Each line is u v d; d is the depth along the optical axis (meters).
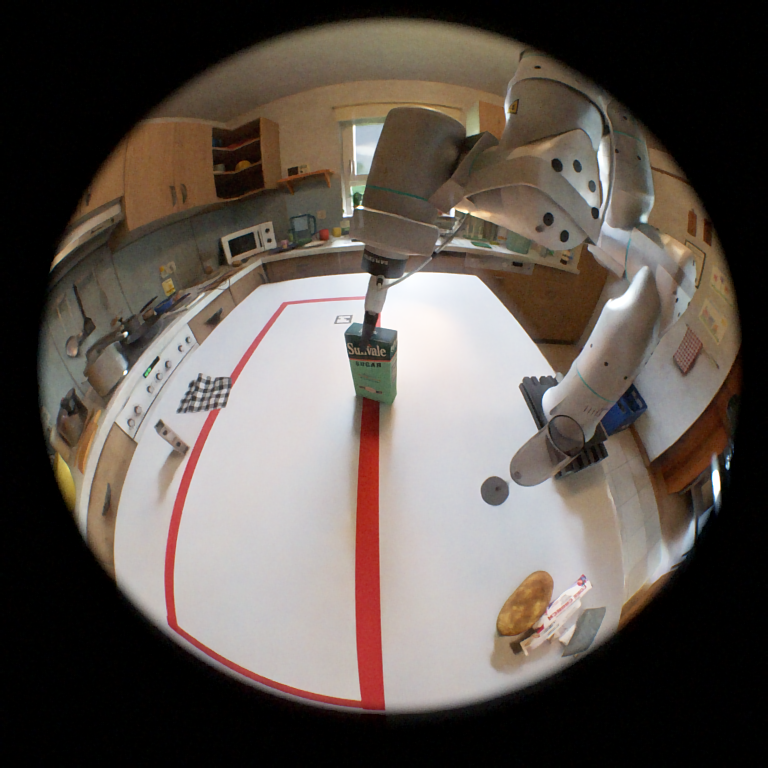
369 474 0.352
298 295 0.925
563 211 0.097
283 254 1.270
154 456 0.306
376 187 0.182
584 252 1.150
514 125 0.072
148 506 0.201
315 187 1.369
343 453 0.382
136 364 0.434
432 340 0.638
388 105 0.814
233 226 1.467
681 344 0.484
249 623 0.103
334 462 0.368
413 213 0.197
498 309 0.798
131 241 0.439
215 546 0.206
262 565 0.206
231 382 0.511
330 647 0.103
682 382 0.493
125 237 0.319
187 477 0.296
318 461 0.368
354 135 1.122
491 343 0.627
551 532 0.231
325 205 1.501
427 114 0.107
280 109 0.705
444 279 1.028
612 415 1.047
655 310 0.125
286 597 0.170
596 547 0.169
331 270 1.422
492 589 0.180
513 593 0.154
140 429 0.415
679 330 0.510
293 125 0.881
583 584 0.114
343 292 0.916
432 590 0.196
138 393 0.430
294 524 0.275
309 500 0.311
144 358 0.460
